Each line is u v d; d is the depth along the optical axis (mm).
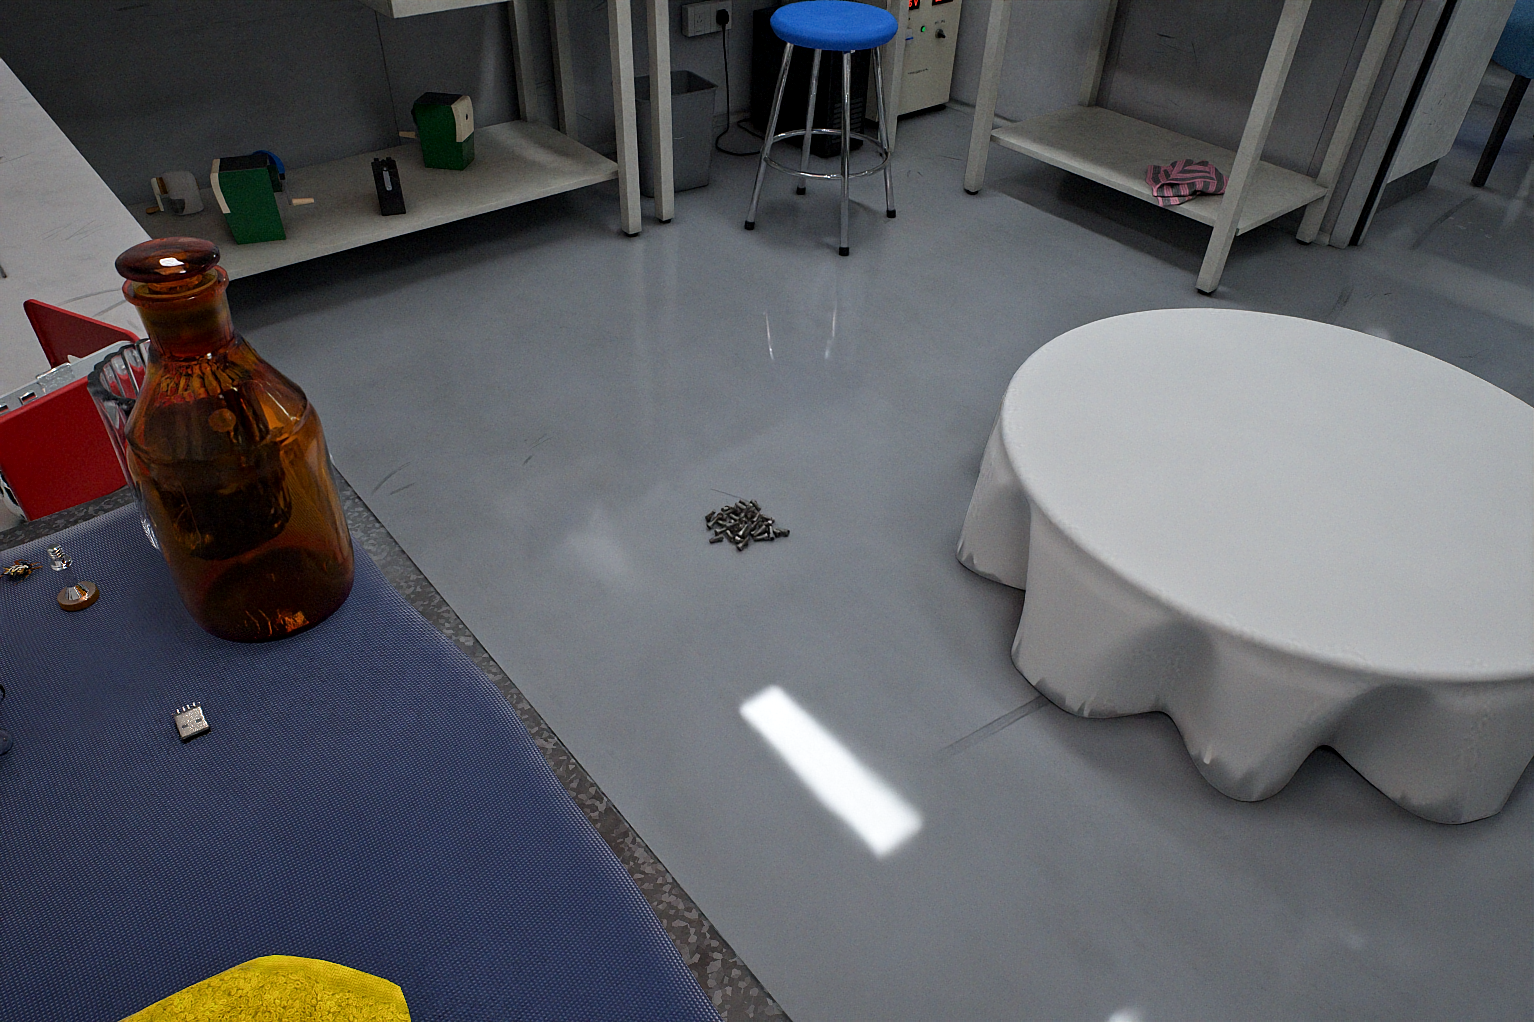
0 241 979
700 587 1800
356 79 2769
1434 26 2570
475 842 441
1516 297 2732
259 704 496
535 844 441
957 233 2948
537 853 438
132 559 571
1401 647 1366
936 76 3634
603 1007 389
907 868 1391
